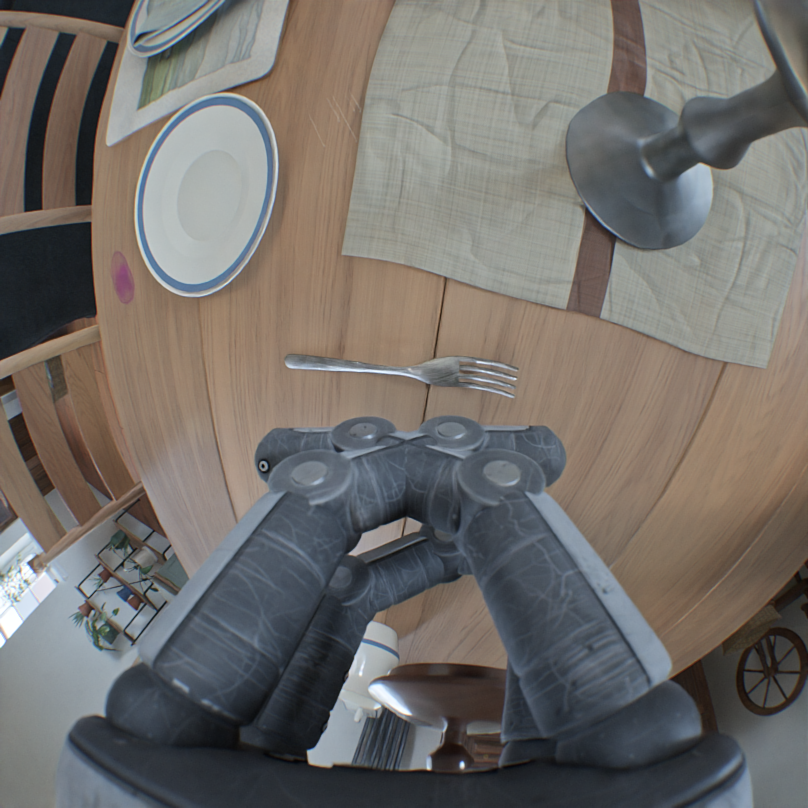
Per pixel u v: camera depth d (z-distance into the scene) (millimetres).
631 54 78
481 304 169
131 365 260
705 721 671
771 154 70
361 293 182
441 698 88
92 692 827
